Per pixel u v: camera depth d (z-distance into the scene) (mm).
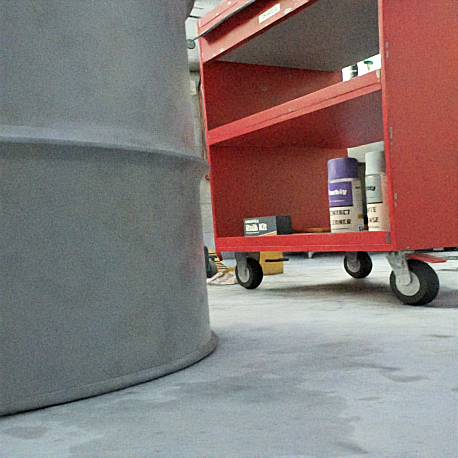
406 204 1087
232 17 1472
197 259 747
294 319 1006
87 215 587
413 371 615
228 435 448
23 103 555
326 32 1455
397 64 1082
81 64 592
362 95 1122
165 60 697
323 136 1574
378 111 1284
